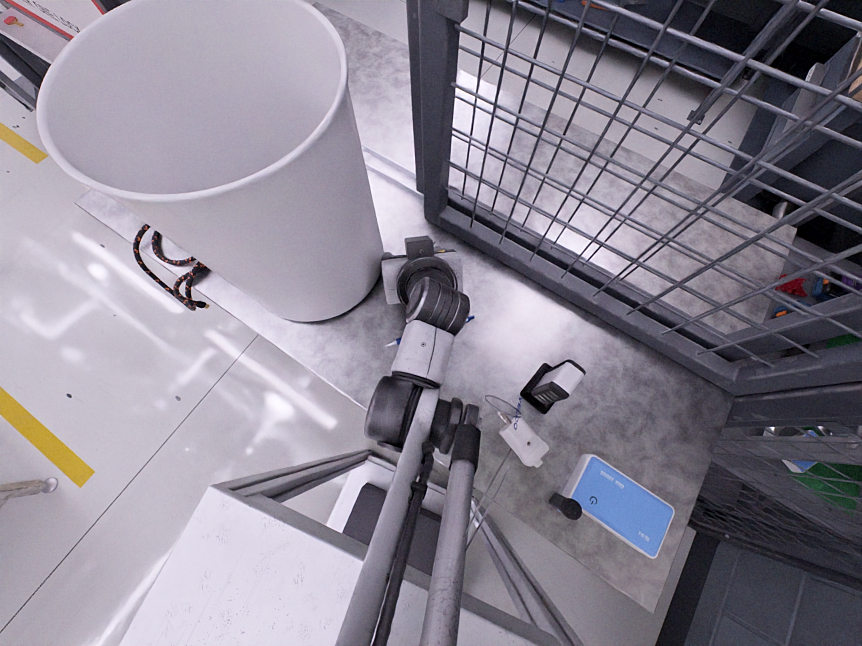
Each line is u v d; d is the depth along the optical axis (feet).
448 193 1.711
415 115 1.374
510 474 1.404
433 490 3.907
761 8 6.107
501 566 2.154
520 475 1.403
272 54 1.107
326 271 1.215
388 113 2.025
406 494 0.670
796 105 3.560
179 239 0.916
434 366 0.892
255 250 0.960
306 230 0.980
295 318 1.536
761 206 4.989
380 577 0.538
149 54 1.004
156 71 1.041
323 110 1.246
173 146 1.184
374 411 0.827
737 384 1.430
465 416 0.744
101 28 0.897
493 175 1.887
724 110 0.824
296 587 1.192
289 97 1.247
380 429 0.831
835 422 1.317
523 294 1.661
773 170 0.781
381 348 1.569
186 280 1.670
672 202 1.099
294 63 1.116
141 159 1.079
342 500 3.868
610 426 1.468
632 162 1.924
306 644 1.142
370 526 3.496
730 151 0.799
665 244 1.232
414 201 1.828
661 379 1.534
